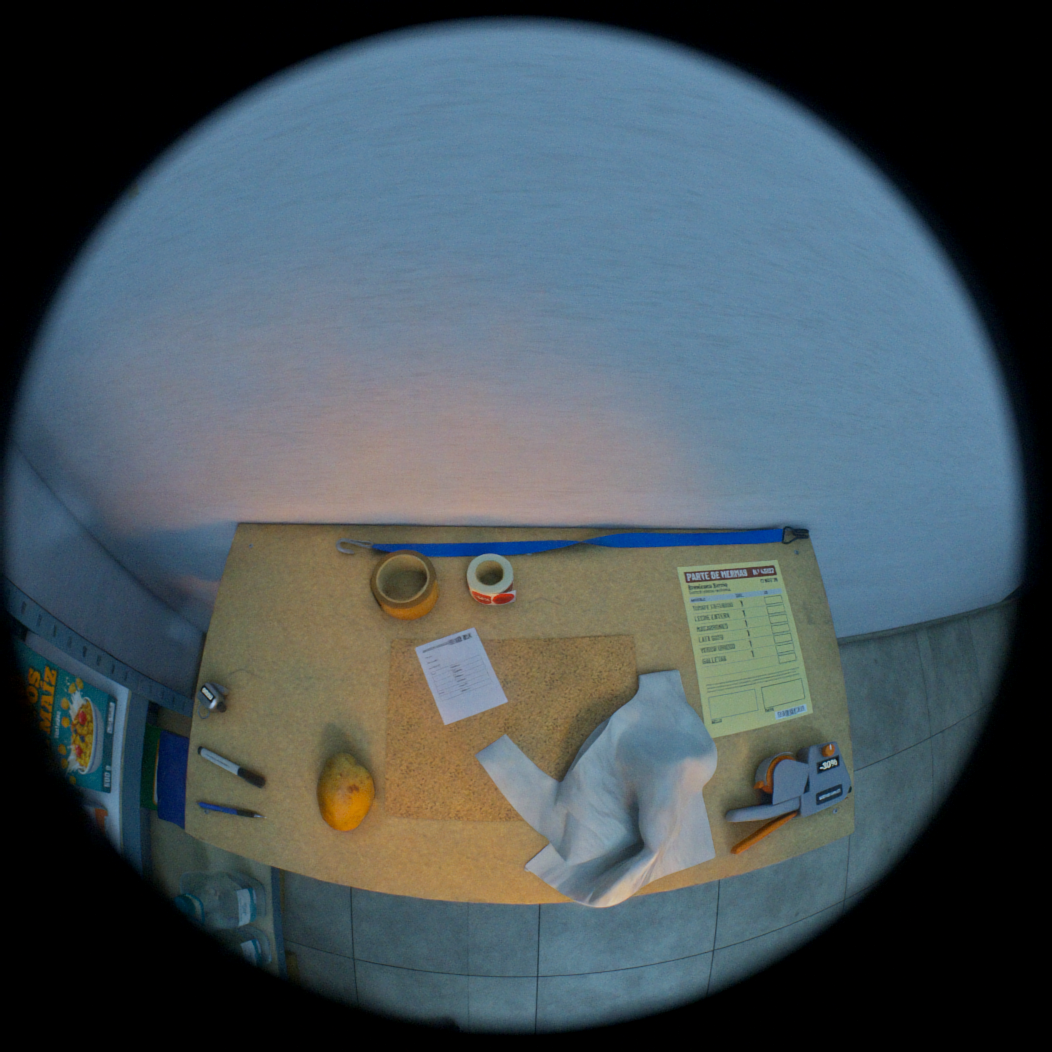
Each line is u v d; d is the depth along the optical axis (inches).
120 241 11.83
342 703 25.12
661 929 38.79
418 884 19.22
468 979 35.00
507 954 37.70
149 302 15.39
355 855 19.95
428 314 18.38
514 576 29.91
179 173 10.18
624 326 18.73
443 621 28.20
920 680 54.51
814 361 18.93
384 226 14.63
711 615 28.24
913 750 47.63
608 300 17.65
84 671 21.57
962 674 53.27
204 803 20.08
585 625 28.09
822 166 10.18
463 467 27.03
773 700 24.83
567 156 12.22
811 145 9.52
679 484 27.95
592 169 12.62
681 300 17.28
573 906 41.92
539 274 16.74
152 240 12.55
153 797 27.18
